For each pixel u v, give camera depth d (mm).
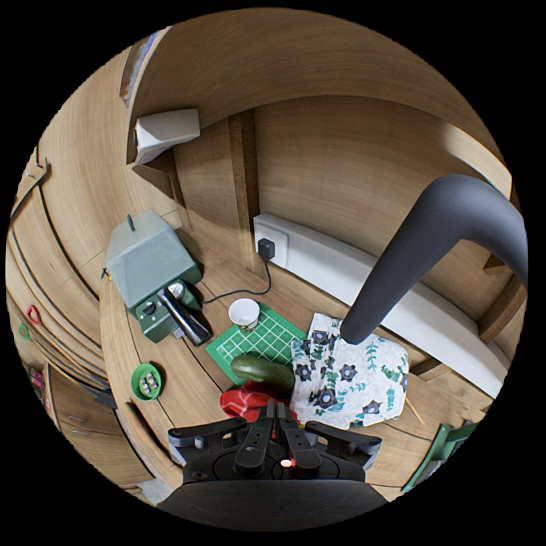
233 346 307
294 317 362
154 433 140
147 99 57
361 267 217
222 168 381
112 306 373
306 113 166
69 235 313
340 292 274
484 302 73
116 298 401
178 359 280
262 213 376
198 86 72
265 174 301
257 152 278
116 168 391
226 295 414
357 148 157
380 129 116
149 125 102
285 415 96
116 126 261
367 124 123
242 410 199
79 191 283
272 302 397
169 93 65
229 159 343
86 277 453
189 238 667
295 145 218
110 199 441
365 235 226
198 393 229
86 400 298
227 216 498
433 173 96
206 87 78
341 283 262
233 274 479
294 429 64
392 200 165
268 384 223
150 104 70
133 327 327
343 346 266
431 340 155
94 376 446
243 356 254
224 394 207
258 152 277
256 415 137
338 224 254
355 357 238
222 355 291
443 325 131
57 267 280
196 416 192
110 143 294
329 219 261
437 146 69
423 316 160
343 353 254
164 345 301
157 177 579
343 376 219
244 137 239
